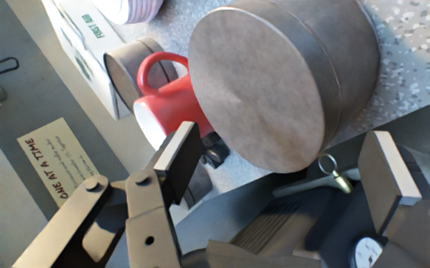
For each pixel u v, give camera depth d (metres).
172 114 0.246
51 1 0.444
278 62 0.123
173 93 0.258
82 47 0.430
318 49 0.117
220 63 0.159
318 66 0.115
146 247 0.063
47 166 0.570
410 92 0.146
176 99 0.254
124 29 0.427
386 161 0.085
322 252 0.288
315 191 0.415
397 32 0.135
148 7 0.261
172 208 0.614
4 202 0.522
